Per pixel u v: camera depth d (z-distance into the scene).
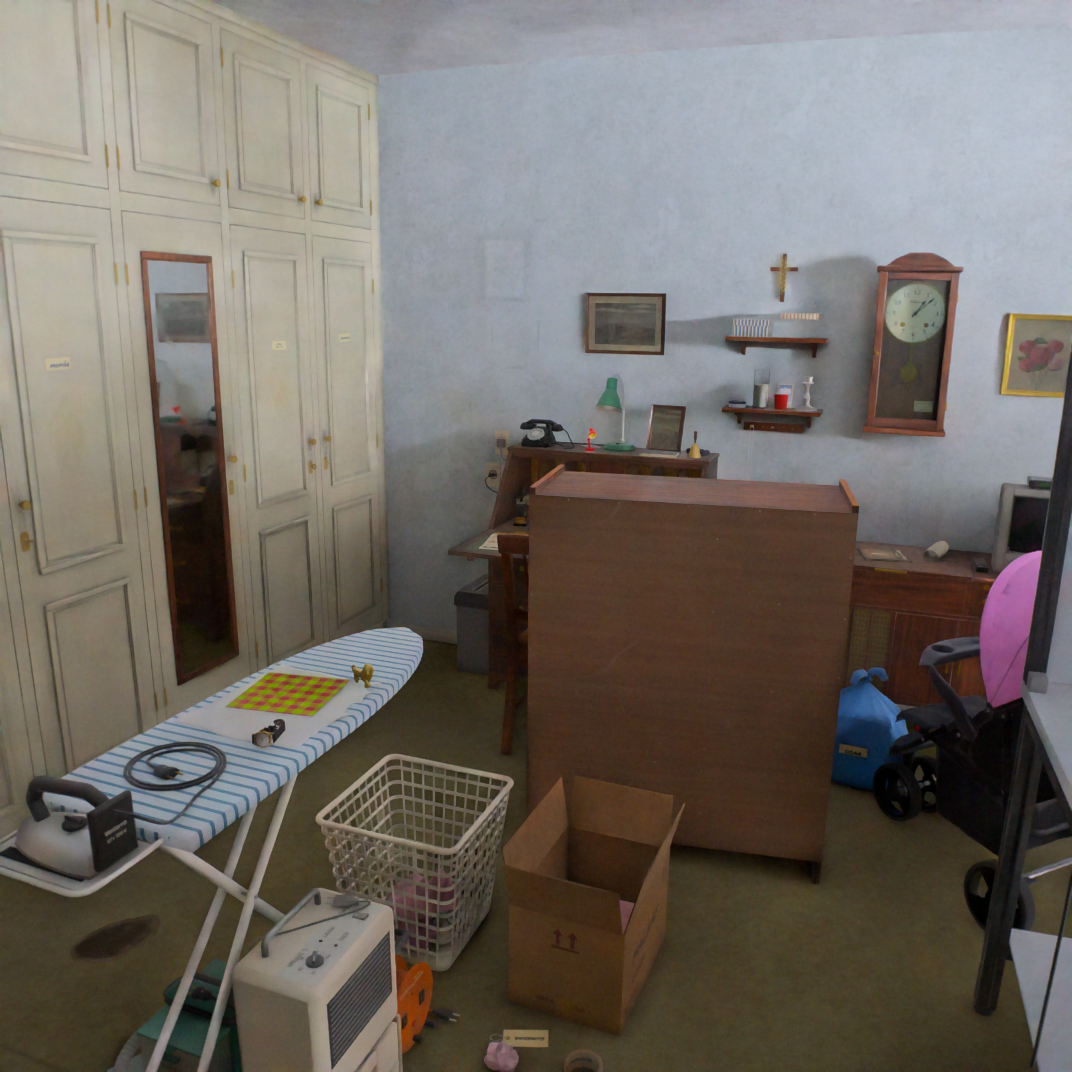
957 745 2.752
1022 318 3.553
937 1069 2.089
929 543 3.883
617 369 4.192
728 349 3.996
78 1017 2.205
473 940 2.535
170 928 2.550
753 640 2.663
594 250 4.104
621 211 4.022
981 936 2.557
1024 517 3.363
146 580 3.231
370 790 3.332
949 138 3.509
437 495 4.669
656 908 2.408
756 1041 2.180
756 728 2.725
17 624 2.739
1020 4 3.075
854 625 3.642
